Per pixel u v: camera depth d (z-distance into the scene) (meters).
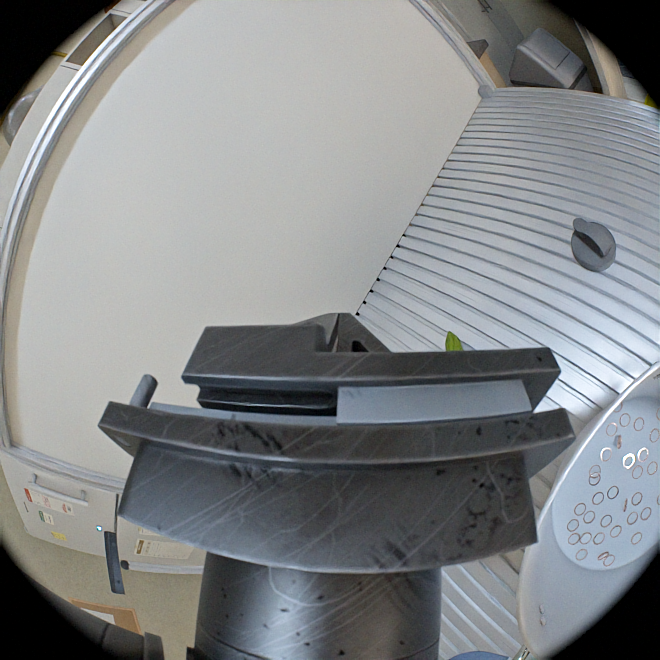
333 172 0.568
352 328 0.104
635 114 0.215
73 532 0.604
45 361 0.396
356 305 0.758
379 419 0.050
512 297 0.464
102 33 0.300
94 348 0.461
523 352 0.055
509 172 0.523
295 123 0.478
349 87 0.480
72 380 0.450
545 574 0.158
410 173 0.658
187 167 0.425
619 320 0.291
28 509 0.451
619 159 0.290
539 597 0.122
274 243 0.581
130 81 0.272
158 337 0.535
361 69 0.465
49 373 0.409
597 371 0.306
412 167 0.652
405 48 0.467
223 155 0.447
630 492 0.184
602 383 0.299
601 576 0.136
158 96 0.322
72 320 0.413
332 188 0.585
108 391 0.511
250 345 0.063
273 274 0.610
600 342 0.313
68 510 0.571
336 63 0.436
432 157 0.666
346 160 0.568
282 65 0.396
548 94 0.439
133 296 0.474
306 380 0.056
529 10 0.537
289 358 0.060
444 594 0.337
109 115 0.289
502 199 0.527
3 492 0.543
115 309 0.462
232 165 0.465
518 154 0.510
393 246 0.734
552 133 0.434
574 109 0.375
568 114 0.392
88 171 0.320
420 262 0.659
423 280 0.637
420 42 0.468
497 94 0.591
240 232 0.535
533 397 0.058
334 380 0.055
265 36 0.341
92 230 0.376
